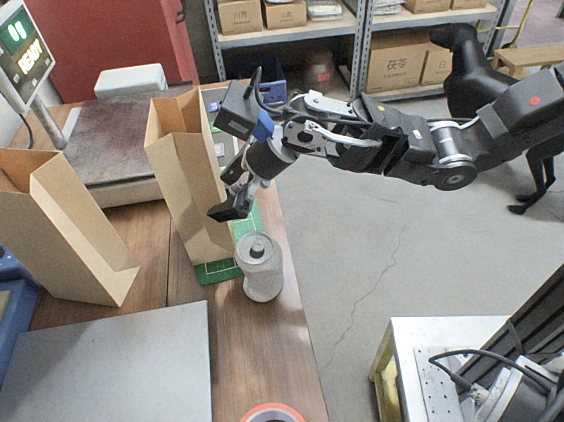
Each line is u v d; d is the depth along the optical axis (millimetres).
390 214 1773
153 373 467
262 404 416
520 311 544
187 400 443
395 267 1565
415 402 780
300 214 1798
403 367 832
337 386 1246
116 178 658
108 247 535
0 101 899
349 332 1376
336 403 1209
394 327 899
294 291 571
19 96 582
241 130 419
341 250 1639
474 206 1785
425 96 2498
